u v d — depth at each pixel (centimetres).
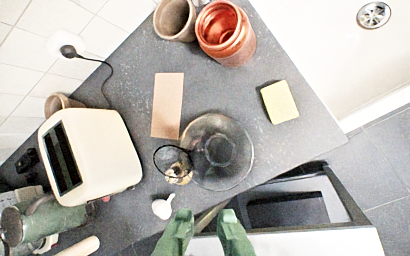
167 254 16.7
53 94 71.5
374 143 116.5
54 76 70.4
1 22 48.7
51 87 74.2
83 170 51.6
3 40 52.7
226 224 20.4
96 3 55.3
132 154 65.4
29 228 59.8
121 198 71.9
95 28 61.7
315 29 67.7
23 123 84.3
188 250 64.8
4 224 60.6
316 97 47.6
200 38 45.7
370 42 61.8
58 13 52.9
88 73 76.9
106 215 74.9
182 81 61.7
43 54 61.1
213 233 64.8
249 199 122.9
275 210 107.3
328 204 106.4
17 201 80.4
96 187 52.3
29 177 91.7
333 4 65.6
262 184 121.3
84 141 54.2
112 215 73.7
